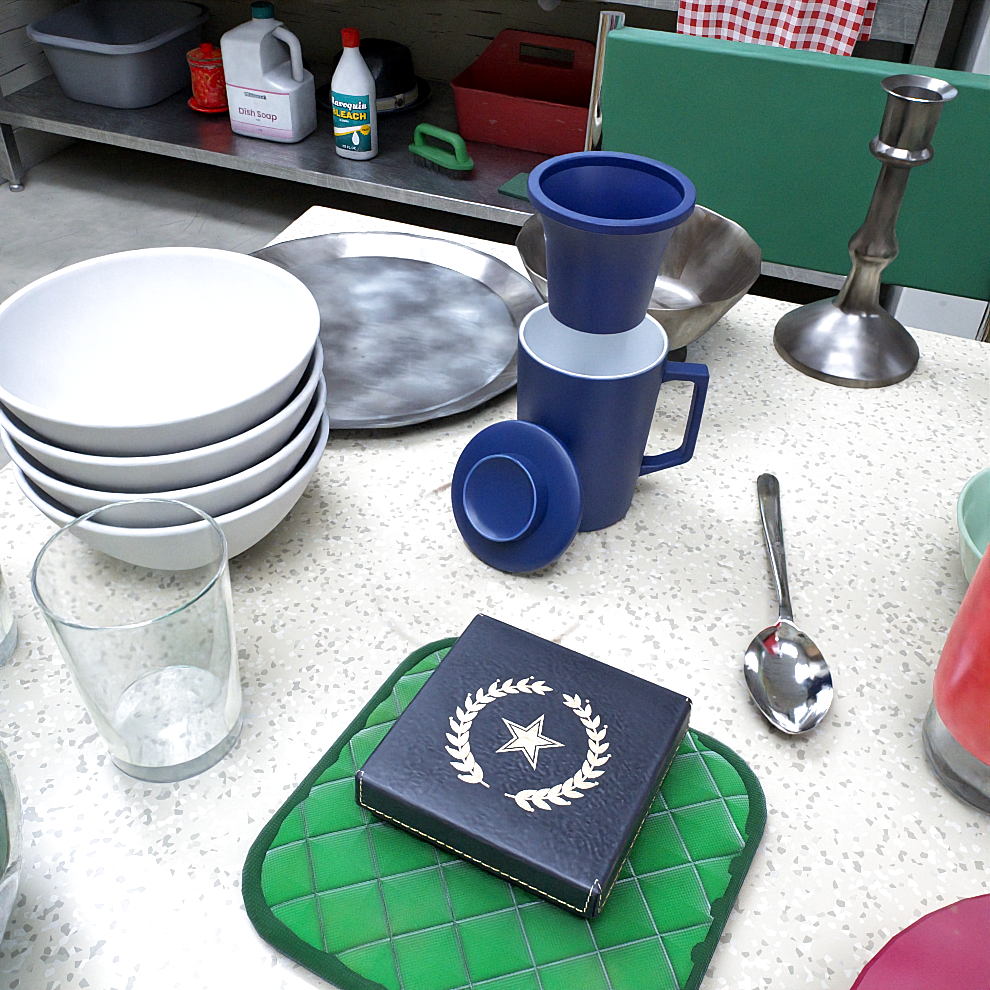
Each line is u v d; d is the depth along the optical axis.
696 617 0.516
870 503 0.586
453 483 0.543
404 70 2.420
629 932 0.382
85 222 2.403
